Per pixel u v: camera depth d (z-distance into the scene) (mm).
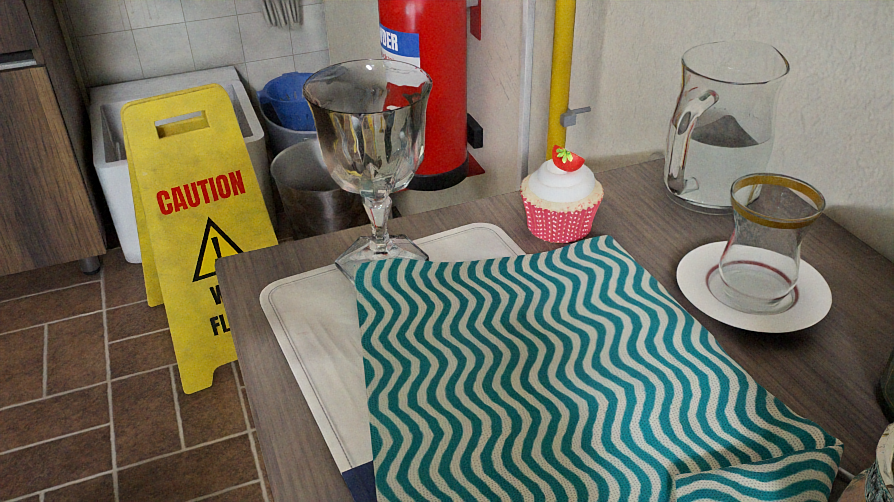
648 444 497
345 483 486
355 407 531
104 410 1755
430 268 641
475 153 1549
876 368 557
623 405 517
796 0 705
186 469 1623
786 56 731
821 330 589
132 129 1581
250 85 2564
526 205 678
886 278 637
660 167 780
